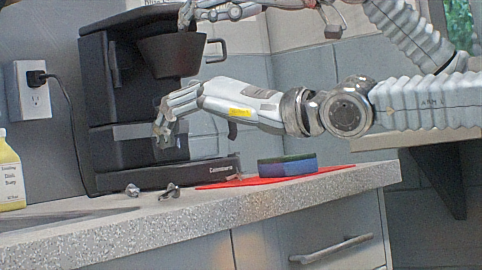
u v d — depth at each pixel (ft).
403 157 6.574
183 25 4.385
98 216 3.285
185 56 4.891
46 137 5.238
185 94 3.486
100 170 5.164
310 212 4.169
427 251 6.499
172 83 5.393
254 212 3.599
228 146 6.710
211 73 6.643
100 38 5.046
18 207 4.645
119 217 3.186
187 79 6.407
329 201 4.082
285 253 3.964
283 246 3.958
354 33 6.764
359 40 6.740
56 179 5.264
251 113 3.315
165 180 4.730
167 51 4.858
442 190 6.001
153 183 4.795
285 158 4.224
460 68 4.143
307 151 7.151
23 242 2.633
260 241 3.821
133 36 5.074
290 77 7.200
